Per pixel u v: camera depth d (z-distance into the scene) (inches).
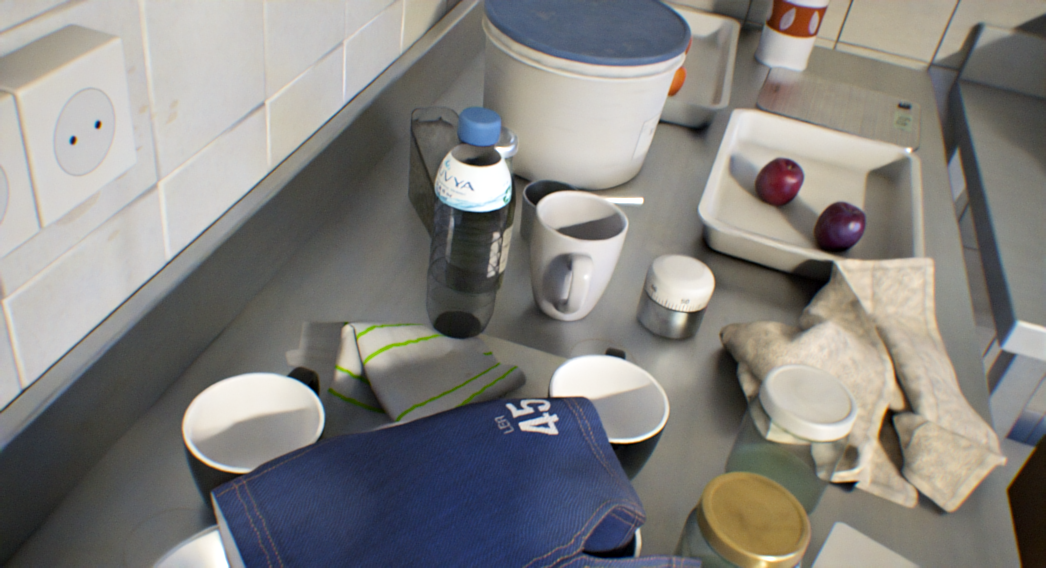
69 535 24.07
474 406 24.03
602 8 41.80
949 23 58.55
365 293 33.61
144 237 26.46
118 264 25.62
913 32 59.41
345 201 38.28
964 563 27.50
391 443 23.00
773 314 36.13
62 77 19.31
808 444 30.58
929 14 58.58
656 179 43.50
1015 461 69.83
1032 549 58.78
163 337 27.36
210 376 29.24
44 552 23.59
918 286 36.39
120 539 24.17
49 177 19.81
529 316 33.87
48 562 23.38
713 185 40.53
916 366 32.12
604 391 28.90
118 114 21.44
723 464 29.29
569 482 22.56
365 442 23.19
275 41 30.58
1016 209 46.01
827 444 30.08
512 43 38.49
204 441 25.42
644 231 39.68
